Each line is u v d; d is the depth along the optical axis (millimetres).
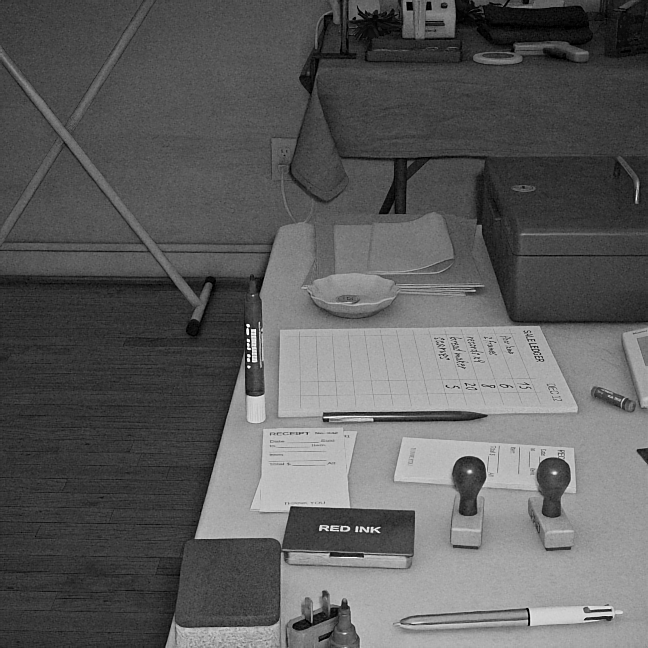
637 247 1311
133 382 3039
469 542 938
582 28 2867
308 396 1169
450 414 1134
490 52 2760
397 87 2668
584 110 2667
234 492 1022
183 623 810
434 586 897
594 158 1568
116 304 3515
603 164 1542
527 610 850
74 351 3214
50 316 3435
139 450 2718
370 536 932
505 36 2856
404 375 1211
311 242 1604
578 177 1489
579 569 916
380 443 1099
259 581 846
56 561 2320
